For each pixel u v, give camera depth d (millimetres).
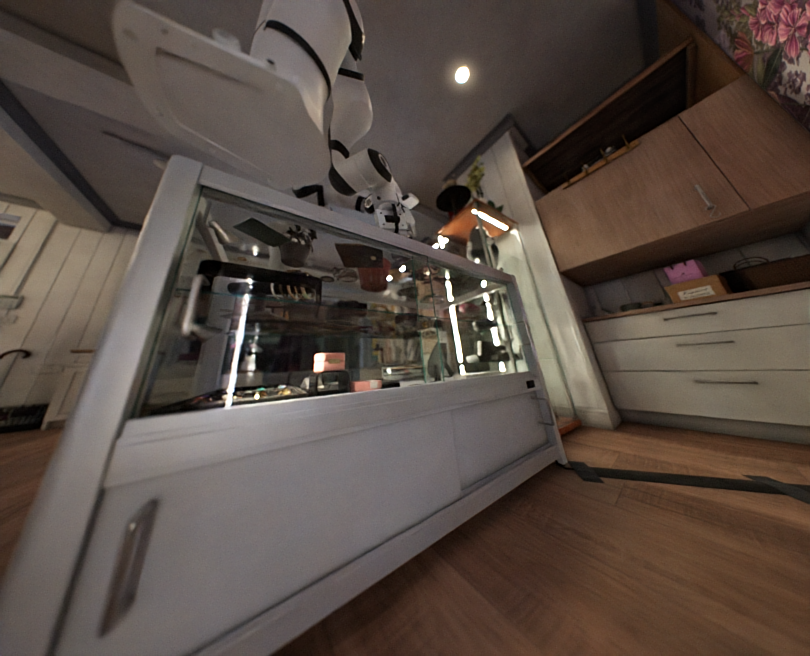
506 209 1511
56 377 1850
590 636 252
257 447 274
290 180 380
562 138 1298
